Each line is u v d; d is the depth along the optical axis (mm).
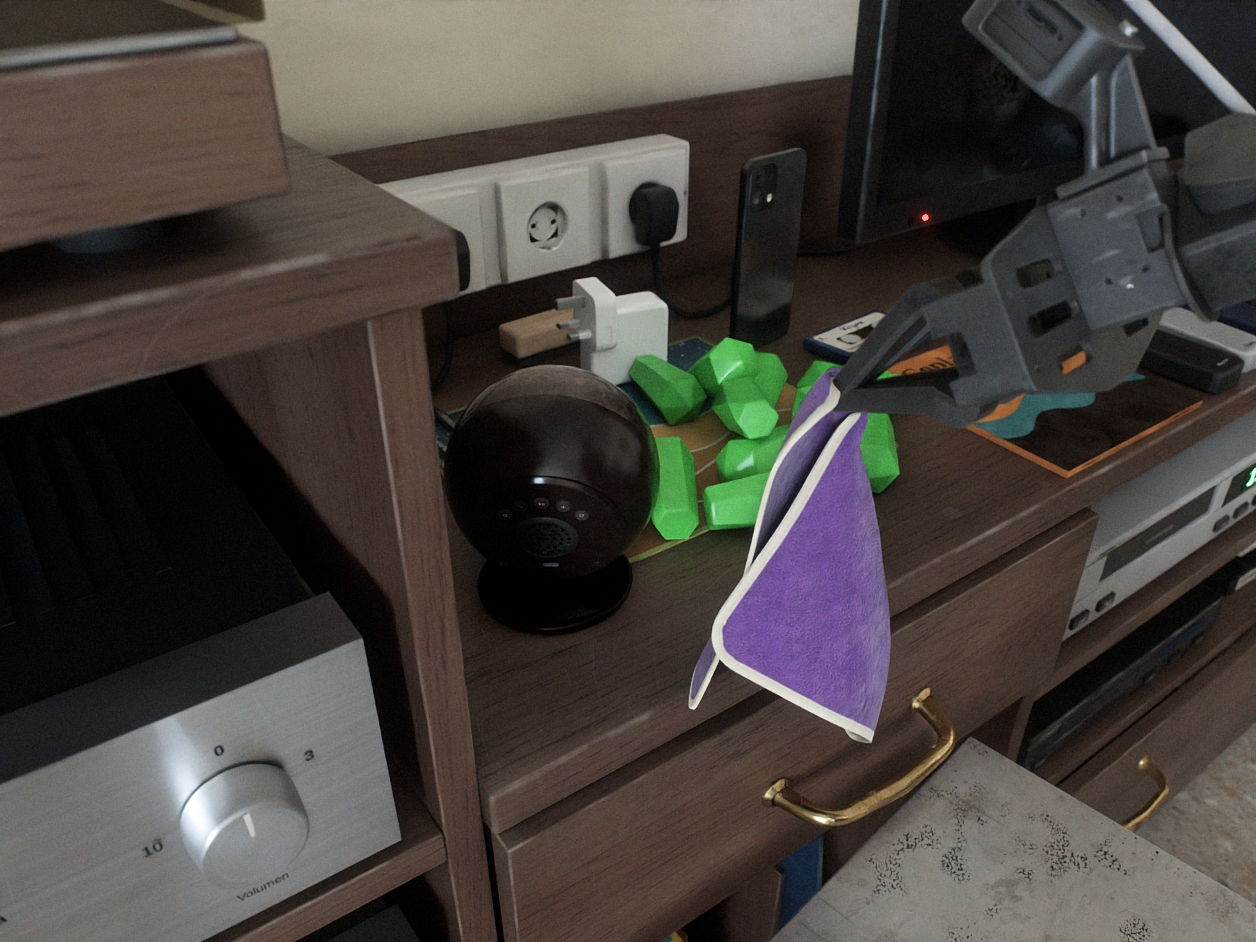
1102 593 856
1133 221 315
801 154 791
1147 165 309
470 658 526
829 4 976
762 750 556
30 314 257
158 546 430
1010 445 706
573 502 512
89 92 252
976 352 299
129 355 273
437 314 848
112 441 507
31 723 338
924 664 630
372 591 424
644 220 846
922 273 1005
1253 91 1187
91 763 332
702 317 908
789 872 896
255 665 364
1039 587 686
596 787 492
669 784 515
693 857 564
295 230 312
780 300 847
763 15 935
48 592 402
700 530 622
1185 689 1081
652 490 540
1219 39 1089
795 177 797
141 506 457
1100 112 315
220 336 286
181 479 476
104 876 354
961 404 307
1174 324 854
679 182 873
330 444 406
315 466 438
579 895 512
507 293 880
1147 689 1050
